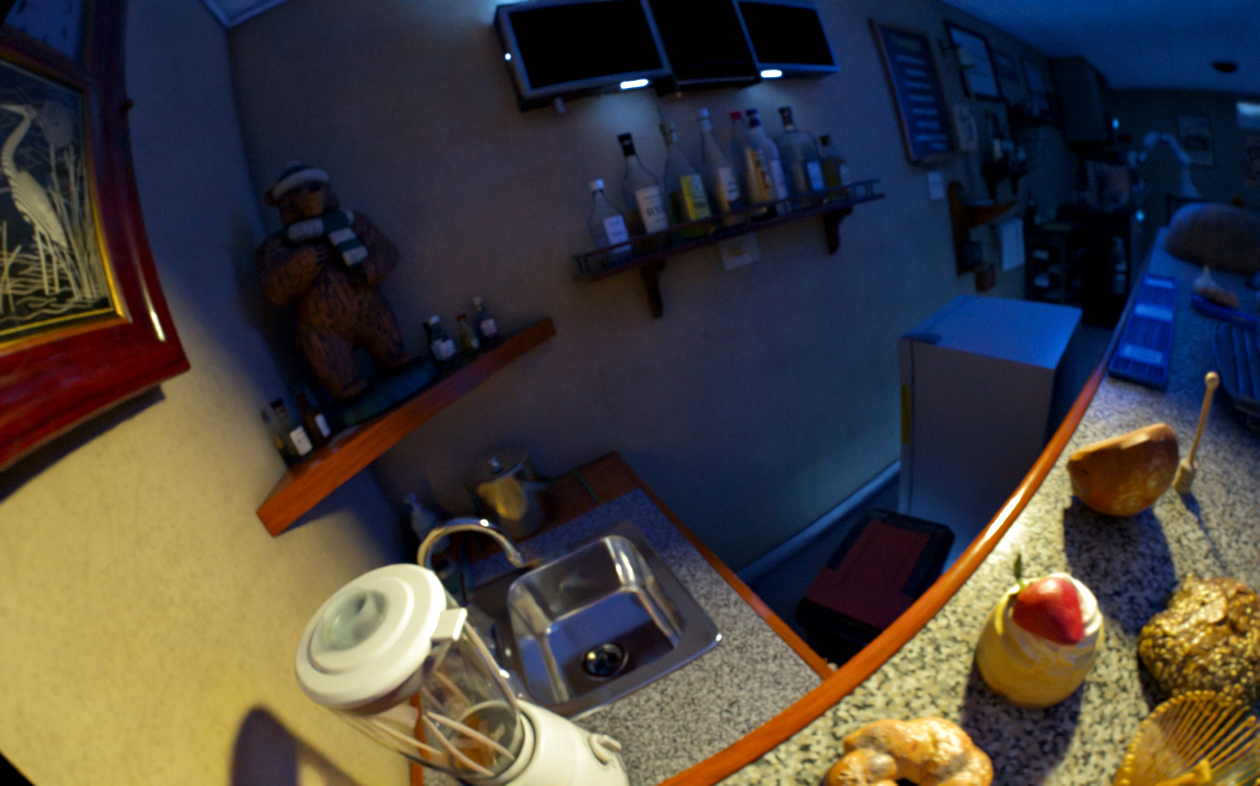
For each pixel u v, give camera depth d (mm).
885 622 722
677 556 734
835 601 817
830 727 189
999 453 897
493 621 663
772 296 1240
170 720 143
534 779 278
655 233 902
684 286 1122
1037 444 785
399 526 945
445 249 875
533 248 951
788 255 1229
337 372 651
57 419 119
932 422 1074
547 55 753
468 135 824
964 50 1216
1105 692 115
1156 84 1802
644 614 795
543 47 744
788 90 1090
